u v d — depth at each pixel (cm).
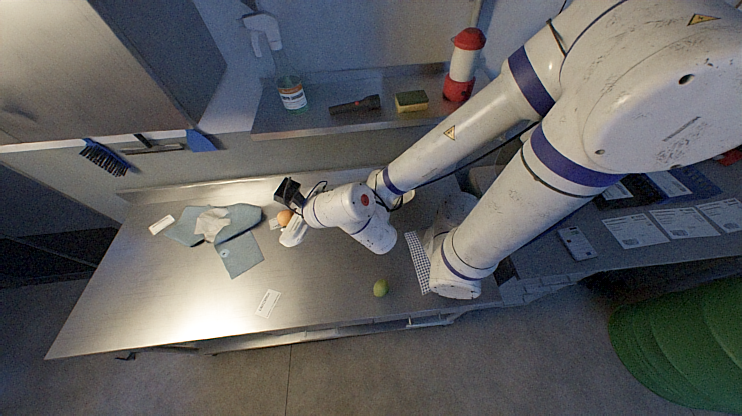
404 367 155.0
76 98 50.3
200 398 149.7
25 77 46.3
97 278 101.4
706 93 19.6
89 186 114.0
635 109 21.7
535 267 97.9
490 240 49.6
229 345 147.7
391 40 76.5
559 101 31.1
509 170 40.4
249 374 155.7
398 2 68.7
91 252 170.5
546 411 141.0
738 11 20.6
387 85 82.4
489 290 93.4
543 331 164.0
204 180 118.7
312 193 72.3
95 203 124.0
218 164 111.1
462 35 63.2
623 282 175.8
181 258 105.2
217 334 87.8
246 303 93.6
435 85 81.4
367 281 96.8
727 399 113.6
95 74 47.0
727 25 19.2
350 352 160.7
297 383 152.2
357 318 89.2
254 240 108.7
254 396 149.3
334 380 152.4
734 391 108.9
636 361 144.6
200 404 148.1
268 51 75.3
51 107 51.3
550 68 34.7
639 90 20.8
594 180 30.7
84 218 139.7
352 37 74.6
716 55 18.1
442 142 51.4
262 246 107.2
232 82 81.9
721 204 111.6
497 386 148.2
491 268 63.1
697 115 21.1
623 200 114.2
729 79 18.6
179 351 133.6
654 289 177.1
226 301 94.3
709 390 117.4
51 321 178.4
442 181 124.9
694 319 118.4
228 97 85.9
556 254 100.7
